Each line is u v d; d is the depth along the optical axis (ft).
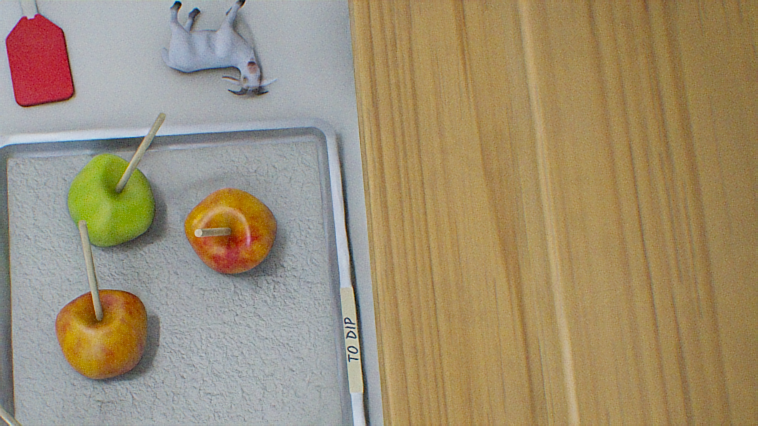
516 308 2.427
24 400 3.886
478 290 2.434
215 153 4.100
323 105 4.161
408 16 2.572
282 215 4.053
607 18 1.339
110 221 3.860
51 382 3.902
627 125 1.310
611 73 1.324
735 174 1.299
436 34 2.564
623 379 1.243
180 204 4.054
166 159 4.090
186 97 4.156
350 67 4.197
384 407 2.420
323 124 4.088
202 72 4.180
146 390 3.903
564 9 1.341
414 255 2.448
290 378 3.923
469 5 2.582
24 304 3.960
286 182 4.081
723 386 1.244
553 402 1.284
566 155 1.300
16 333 3.937
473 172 2.493
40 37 4.174
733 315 1.262
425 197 2.478
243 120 4.141
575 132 1.306
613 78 1.322
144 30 4.212
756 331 1.259
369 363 3.952
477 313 2.423
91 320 3.787
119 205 3.855
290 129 4.089
